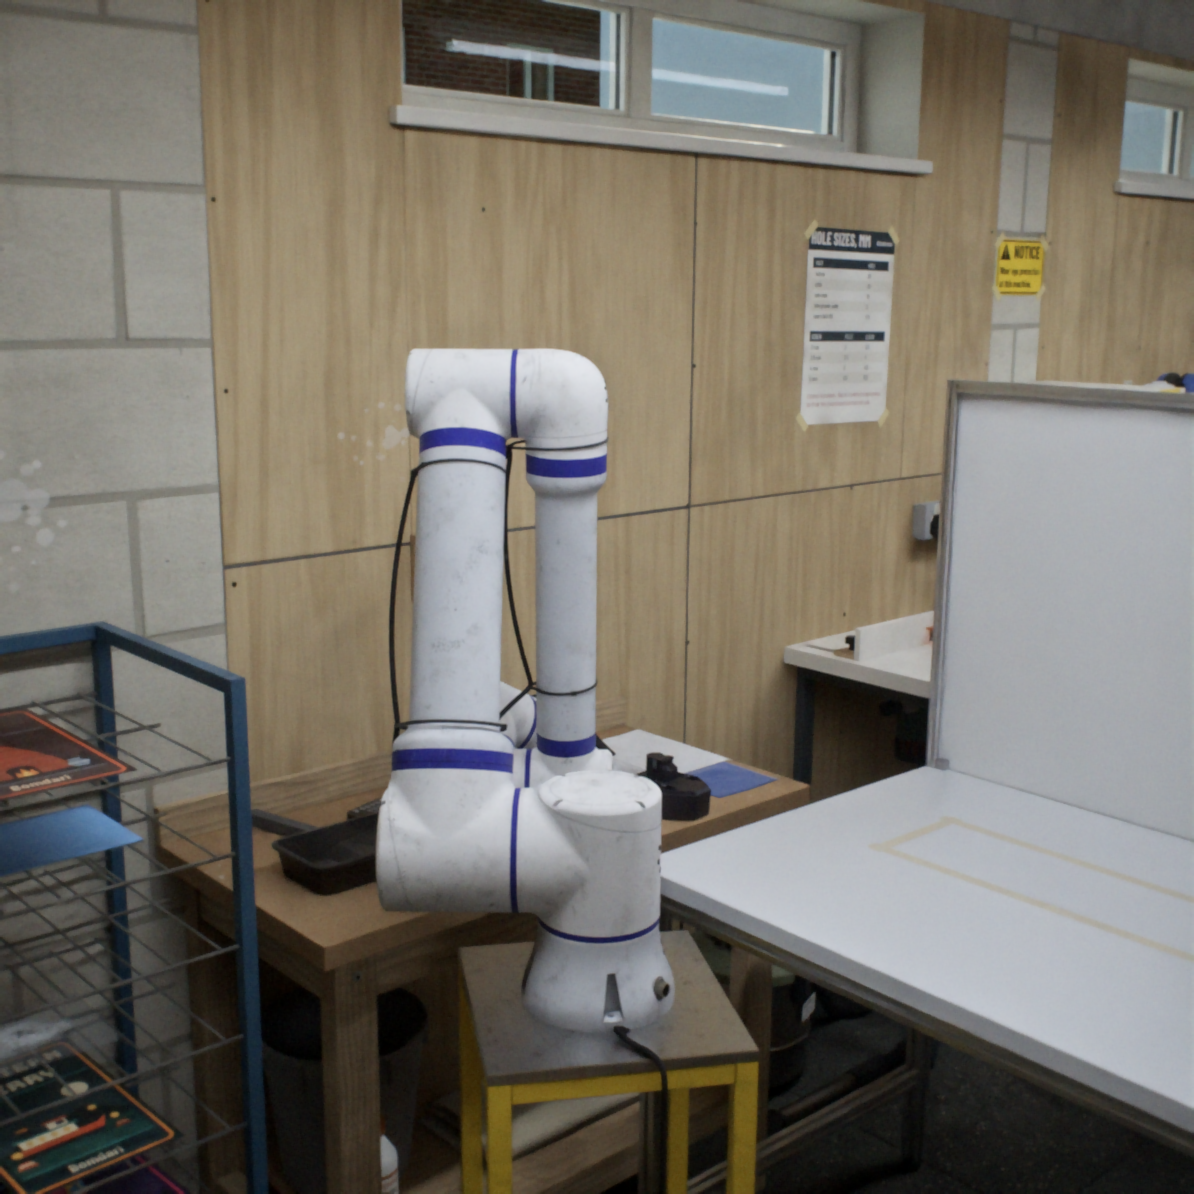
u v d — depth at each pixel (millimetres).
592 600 2054
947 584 2622
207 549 2294
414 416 1952
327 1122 2092
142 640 2066
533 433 1970
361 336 2419
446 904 1830
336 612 2472
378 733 2570
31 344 2064
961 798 2526
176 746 2312
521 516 2708
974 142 3450
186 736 2321
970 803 2501
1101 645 2414
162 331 2188
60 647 2161
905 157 3337
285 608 2405
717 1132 2949
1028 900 2103
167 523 2242
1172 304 4197
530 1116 2498
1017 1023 1749
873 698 3532
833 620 3380
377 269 2419
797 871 2203
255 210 2257
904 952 1935
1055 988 1838
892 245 3305
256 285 2278
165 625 2267
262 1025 2393
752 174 2972
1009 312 3659
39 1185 1843
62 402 2105
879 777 3601
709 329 2959
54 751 1890
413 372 1943
